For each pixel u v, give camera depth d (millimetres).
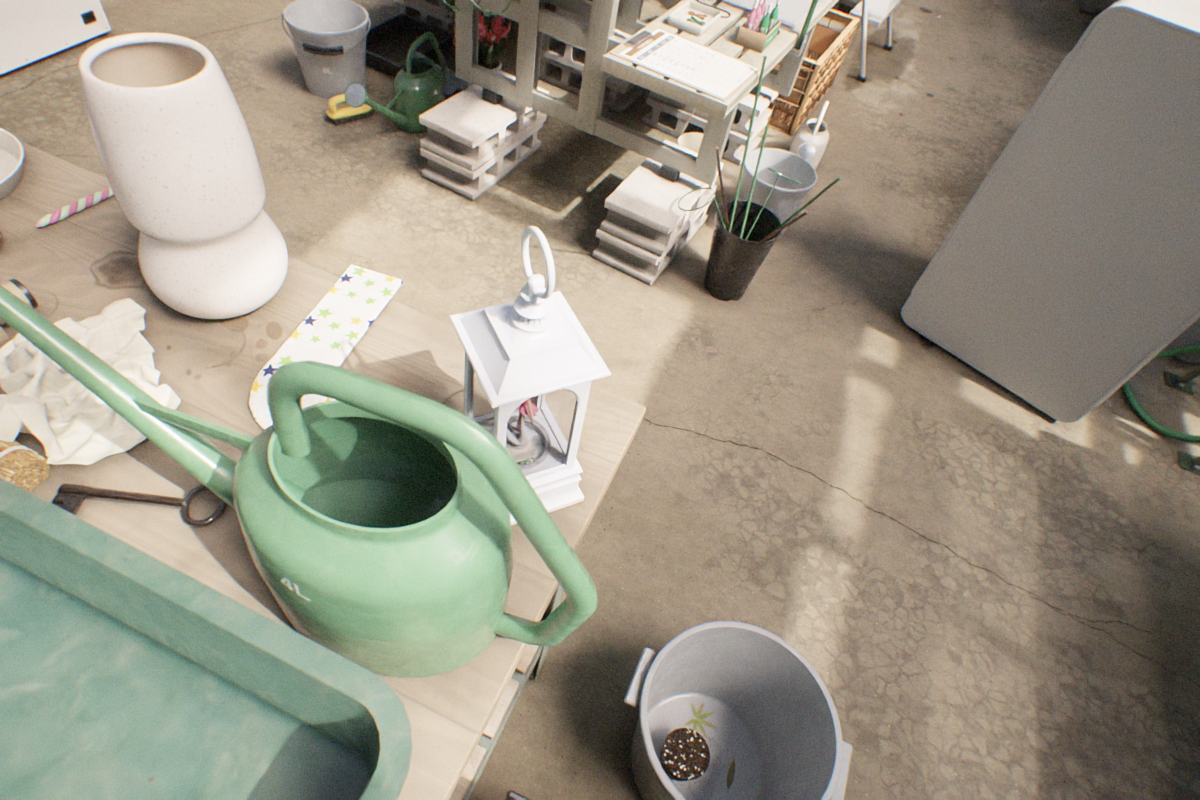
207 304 685
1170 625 1526
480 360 507
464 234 2030
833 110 2819
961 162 2691
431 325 767
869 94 2953
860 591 1477
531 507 392
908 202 2460
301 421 432
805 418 1762
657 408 1718
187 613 443
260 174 665
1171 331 1576
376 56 2488
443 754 505
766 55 1823
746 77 1720
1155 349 1615
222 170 608
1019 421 1856
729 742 1248
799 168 2173
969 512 1646
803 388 1826
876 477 1674
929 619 1458
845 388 1846
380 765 399
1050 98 1511
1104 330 1668
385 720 414
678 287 2009
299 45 2222
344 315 754
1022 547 1603
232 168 616
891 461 1711
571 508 648
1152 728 1376
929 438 1775
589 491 662
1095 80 1445
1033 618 1492
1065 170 1558
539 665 1201
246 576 567
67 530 459
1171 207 1465
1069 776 1296
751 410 1754
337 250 1919
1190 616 1548
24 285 726
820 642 1394
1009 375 1884
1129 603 1547
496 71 2249
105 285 740
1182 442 1888
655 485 1576
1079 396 1785
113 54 589
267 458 449
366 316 757
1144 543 1657
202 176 598
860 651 1393
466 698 532
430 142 2083
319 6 2350
